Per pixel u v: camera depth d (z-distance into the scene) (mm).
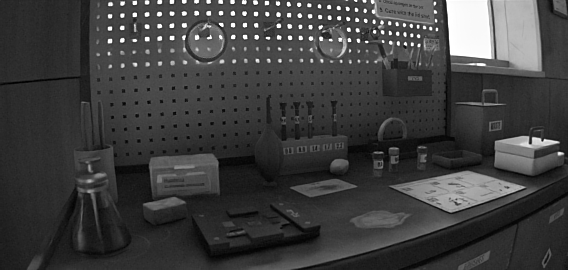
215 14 730
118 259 337
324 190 564
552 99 1259
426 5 891
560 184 475
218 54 710
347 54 830
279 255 352
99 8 657
